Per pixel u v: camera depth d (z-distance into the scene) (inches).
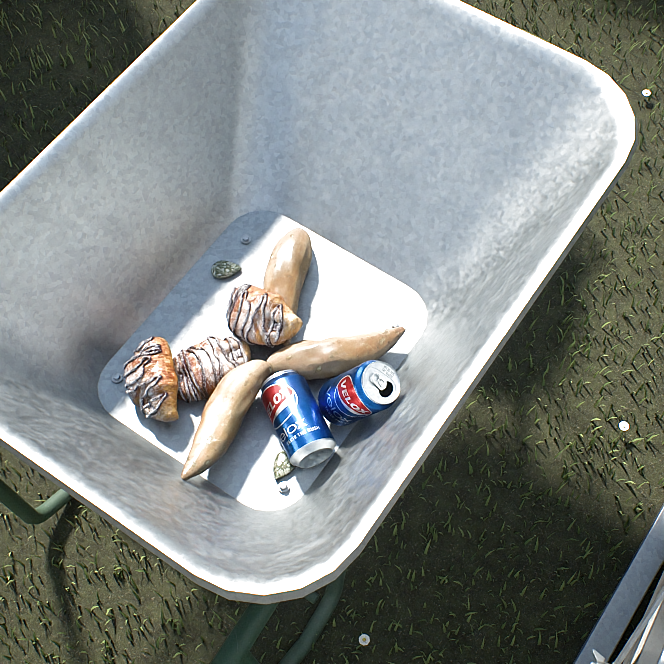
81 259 56.28
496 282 54.79
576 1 89.89
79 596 66.08
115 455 51.00
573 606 65.51
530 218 56.80
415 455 45.59
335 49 61.05
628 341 74.30
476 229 59.05
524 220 57.12
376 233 61.45
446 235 59.88
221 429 54.29
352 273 61.48
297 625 65.10
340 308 60.38
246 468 55.82
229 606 65.70
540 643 64.31
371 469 48.55
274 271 59.13
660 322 75.00
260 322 57.15
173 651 64.42
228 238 62.72
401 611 65.45
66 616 65.49
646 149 82.32
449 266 59.85
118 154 56.43
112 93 55.44
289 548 47.30
